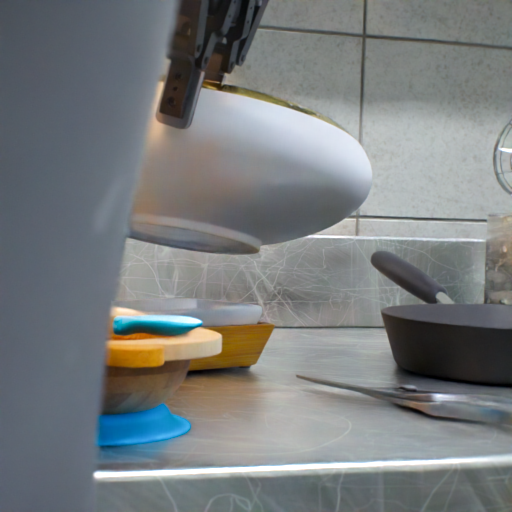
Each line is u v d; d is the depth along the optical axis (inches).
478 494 23.34
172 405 30.07
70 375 8.29
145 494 21.25
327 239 51.10
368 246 51.71
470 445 26.12
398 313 41.21
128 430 25.40
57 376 8.10
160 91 29.95
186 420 27.70
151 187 31.05
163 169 30.39
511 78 54.72
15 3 6.80
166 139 29.81
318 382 32.52
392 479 22.75
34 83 7.09
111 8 7.52
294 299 50.74
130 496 21.16
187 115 29.19
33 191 7.35
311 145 30.71
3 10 6.75
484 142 54.42
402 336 37.20
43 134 7.28
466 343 35.13
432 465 23.04
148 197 31.48
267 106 30.38
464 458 23.33
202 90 30.07
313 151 30.77
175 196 31.18
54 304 7.85
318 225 33.75
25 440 7.84
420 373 37.02
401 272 46.71
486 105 54.37
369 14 52.40
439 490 23.07
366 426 28.02
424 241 52.54
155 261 48.79
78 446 8.69
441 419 29.31
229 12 28.79
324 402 31.32
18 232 7.33
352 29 52.18
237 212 31.71
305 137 30.61
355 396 32.52
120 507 21.12
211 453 24.37
